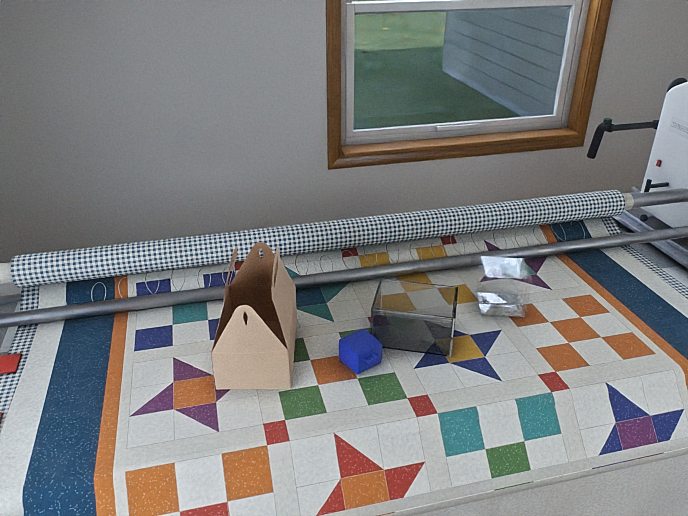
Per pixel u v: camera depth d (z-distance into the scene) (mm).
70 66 2285
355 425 1120
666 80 2958
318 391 1200
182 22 2308
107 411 1151
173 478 1038
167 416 1140
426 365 1269
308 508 1066
